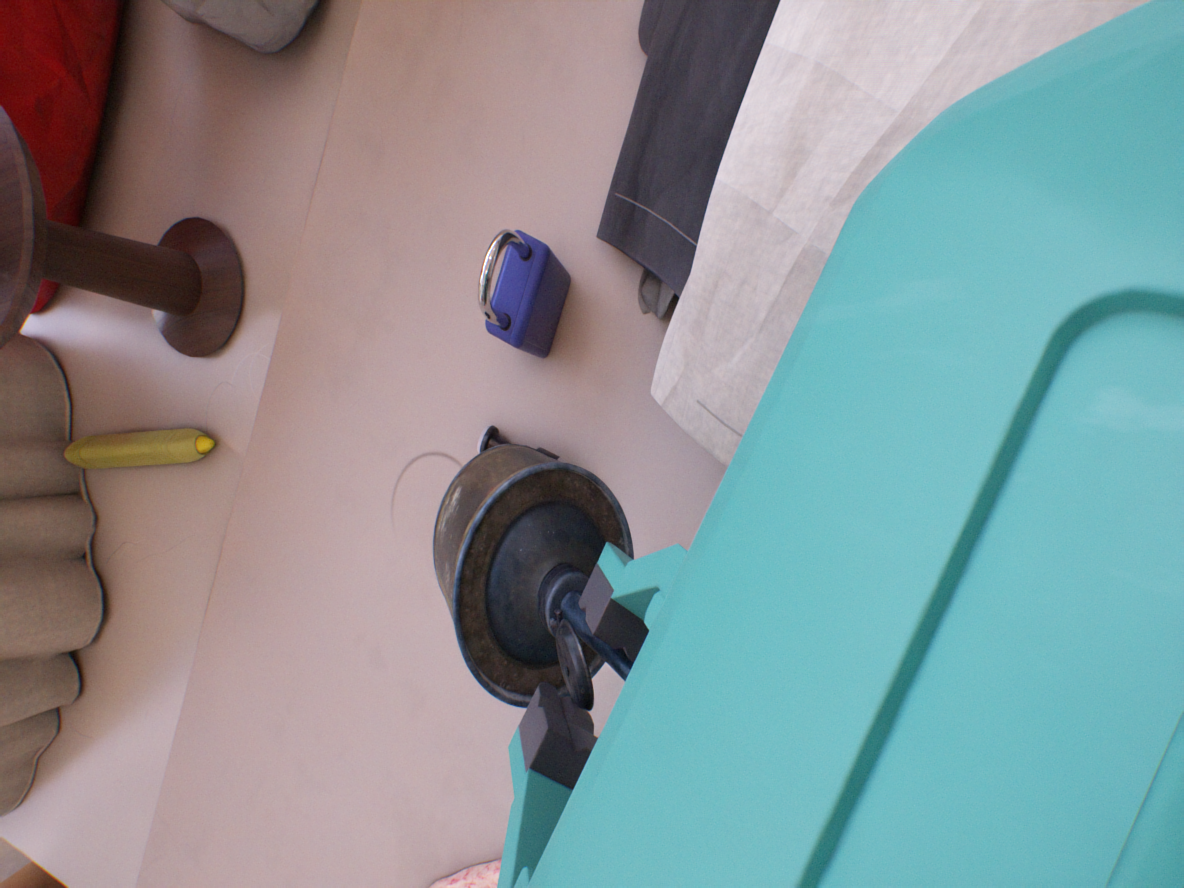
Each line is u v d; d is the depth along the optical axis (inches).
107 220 14.15
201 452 13.57
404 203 11.67
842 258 2.91
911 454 1.99
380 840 12.42
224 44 13.43
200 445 13.46
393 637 12.15
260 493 12.50
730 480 2.94
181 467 14.14
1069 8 4.20
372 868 12.49
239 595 12.70
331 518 12.26
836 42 5.40
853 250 2.85
